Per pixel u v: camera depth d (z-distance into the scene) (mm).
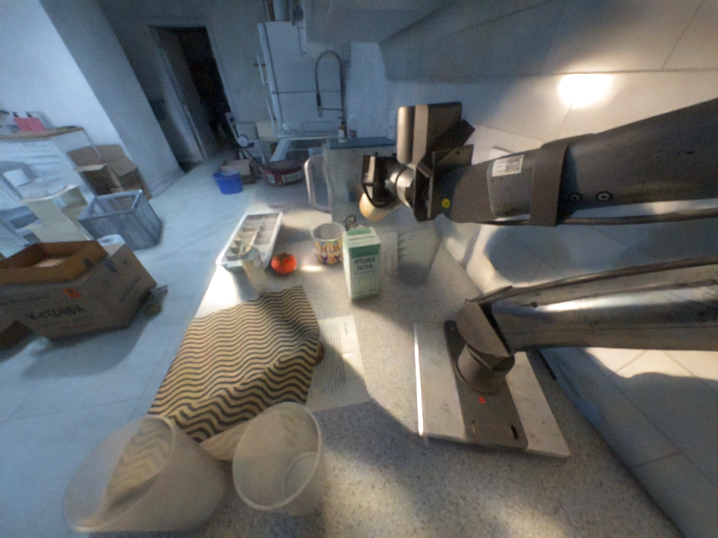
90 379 1301
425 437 312
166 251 2289
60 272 1291
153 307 1655
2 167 2211
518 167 189
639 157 135
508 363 311
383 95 1058
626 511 256
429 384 349
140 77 4014
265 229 728
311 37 883
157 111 4255
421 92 694
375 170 374
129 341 1490
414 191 299
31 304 1322
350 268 453
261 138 4294
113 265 1535
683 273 152
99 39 2806
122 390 1251
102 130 2859
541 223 188
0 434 1101
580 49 281
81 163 2721
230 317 476
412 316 472
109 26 2974
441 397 334
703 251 207
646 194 140
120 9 3529
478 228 508
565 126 308
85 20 2653
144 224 2289
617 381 284
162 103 4270
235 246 661
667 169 129
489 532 246
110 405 1193
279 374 363
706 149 117
